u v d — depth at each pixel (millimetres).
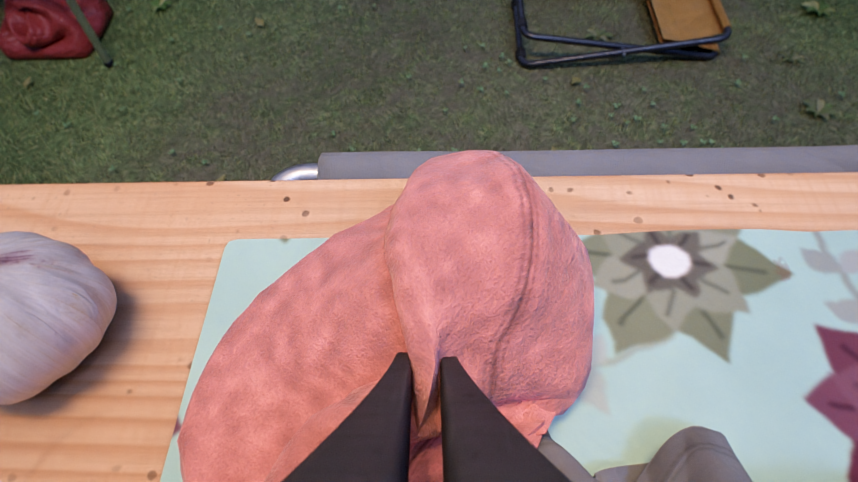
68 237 213
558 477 85
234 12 1772
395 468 89
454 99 1504
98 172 1418
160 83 1598
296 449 142
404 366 132
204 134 1475
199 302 195
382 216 187
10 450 169
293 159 1411
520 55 1554
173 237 211
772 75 1500
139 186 226
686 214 206
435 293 135
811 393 165
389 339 150
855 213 203
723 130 1398
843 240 195
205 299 195
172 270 203
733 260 190
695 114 1433
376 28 1692
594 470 157
